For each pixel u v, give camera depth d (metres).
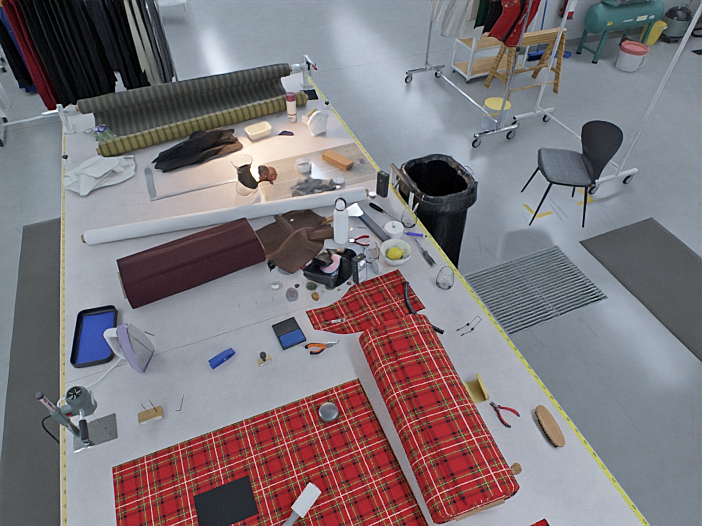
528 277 3.540
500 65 5.700
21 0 4.094
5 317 3.257
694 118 5.100
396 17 7.037
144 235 2.493
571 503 1.617
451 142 4.745
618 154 4.617
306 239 2.439
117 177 2.839
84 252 2.437
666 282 3.479
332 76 5.719
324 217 2.574
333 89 5.494
